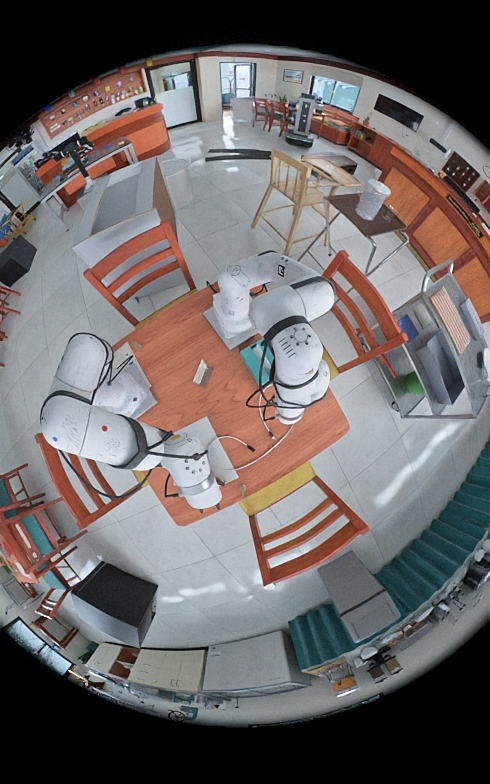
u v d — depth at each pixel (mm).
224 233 1641
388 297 1579
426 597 583
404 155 710
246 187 1738
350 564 1155
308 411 722
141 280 865
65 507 1354
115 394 572
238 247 1620
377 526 1350
